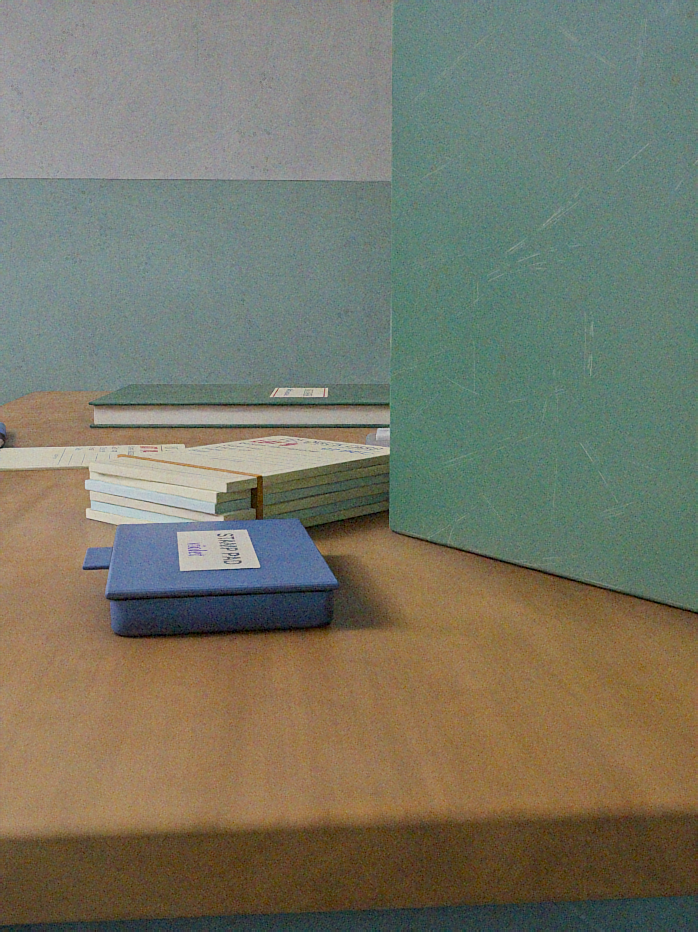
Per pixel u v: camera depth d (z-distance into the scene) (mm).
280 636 394
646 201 421
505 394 491
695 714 321
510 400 489
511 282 482
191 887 259
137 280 2051
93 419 1091
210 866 258
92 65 1988
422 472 541
